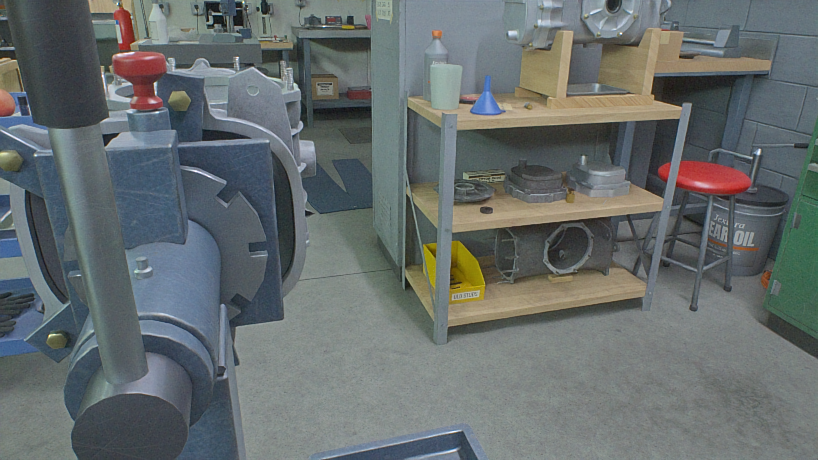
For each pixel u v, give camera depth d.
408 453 0.674
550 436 1.574
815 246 1.875
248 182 0.457
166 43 2.886
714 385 1.792
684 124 1.932
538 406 1.690
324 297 2.282
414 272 2.282
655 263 2.136
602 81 2.161
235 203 0.438
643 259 2.229
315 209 3.211
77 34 0.203
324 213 3.161
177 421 0.266
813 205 1.868
